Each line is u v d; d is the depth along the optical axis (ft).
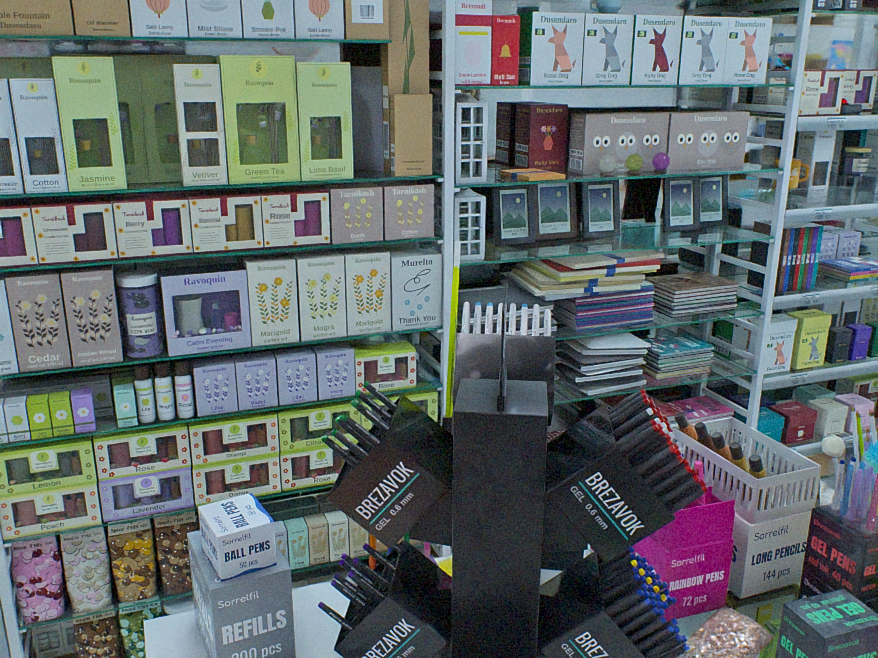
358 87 7.144
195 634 4.450
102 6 5.791
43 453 6.525
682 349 8.716
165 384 6.735
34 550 6.842
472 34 6.799
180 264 6.844
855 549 4.088
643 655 3.412
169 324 6.580
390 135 6.905
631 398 3.458
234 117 6.314
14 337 6.291
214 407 6.929
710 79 7.723
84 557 6.977
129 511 6.928
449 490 3.378
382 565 3.882
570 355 8.344
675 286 8.598
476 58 6.871
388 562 3.649
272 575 4.037
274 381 7.049
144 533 7.147
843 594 3.777
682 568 4.483
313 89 6.467
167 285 6.487
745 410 9.259
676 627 3.419
